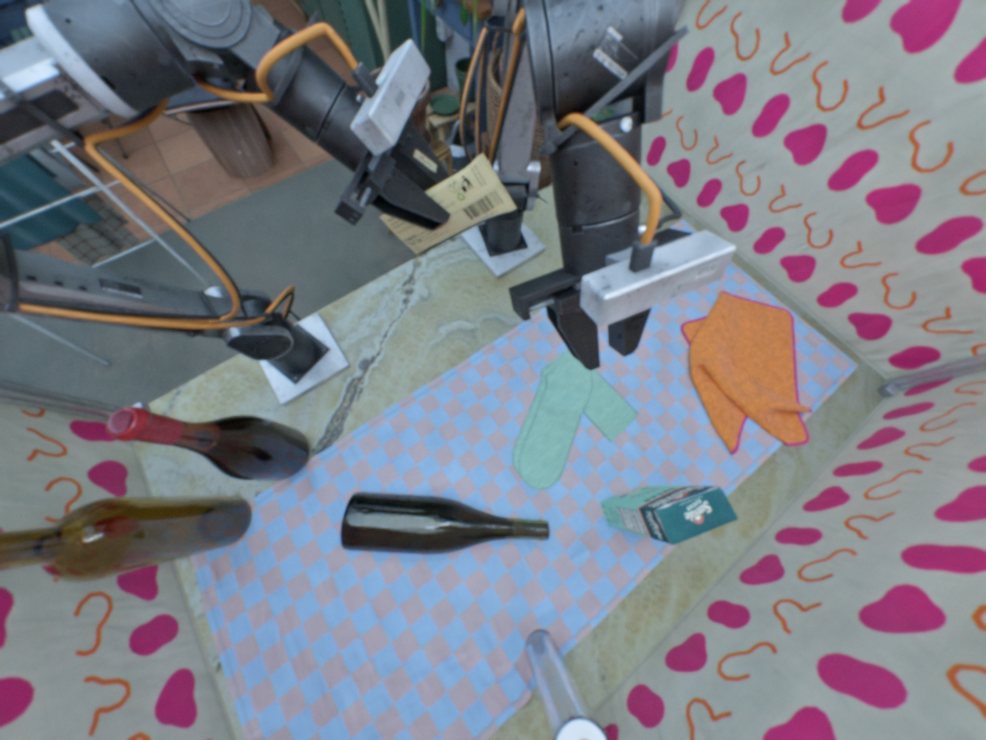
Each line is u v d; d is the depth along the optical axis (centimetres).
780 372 62.0
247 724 42.6
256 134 172.2
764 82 53.9
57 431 44.8
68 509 40.5
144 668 37.8
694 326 65.2
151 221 169.9
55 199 105.9
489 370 61.1
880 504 41.7
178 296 38.3
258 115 177.0
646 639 46.9
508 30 37.3
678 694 37.8
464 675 44.9
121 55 20.6
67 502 40.8
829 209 55.8
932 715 23.3
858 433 57.1
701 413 59.0
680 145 69.9
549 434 56.7
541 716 43.6
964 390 48.8
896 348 58.4
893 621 29.9
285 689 44.0
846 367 62.9
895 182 48.1
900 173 47.2
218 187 179.3
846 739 25.3
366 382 60.0
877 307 57.6
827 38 46.0
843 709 26.9
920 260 50.2
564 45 16.4
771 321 66.0
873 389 61.5
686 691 37.4
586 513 52.7
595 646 46.5
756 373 61.8
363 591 48.3
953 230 46.0
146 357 142.1
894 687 26.0
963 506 34.5
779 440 57.5
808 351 64.0
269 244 165.3
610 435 56.9
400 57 24.6
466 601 48.1
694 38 58.2
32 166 97.8
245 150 174.2
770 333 65.0
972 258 45.9
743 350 63.5
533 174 54.2
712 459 56.1
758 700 31.8
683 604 48.5
